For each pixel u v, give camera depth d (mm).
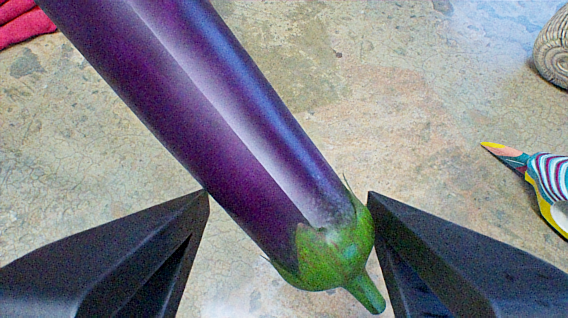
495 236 368
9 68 462
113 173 405
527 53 449
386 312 345
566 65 400
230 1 493
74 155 414
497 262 86
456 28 466
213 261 366
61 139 422
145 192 395
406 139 410
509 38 458
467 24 468
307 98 434
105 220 385
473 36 461
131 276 89
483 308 73
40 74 457
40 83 452
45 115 435
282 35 469
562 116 416
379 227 131
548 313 70
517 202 380
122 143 418
